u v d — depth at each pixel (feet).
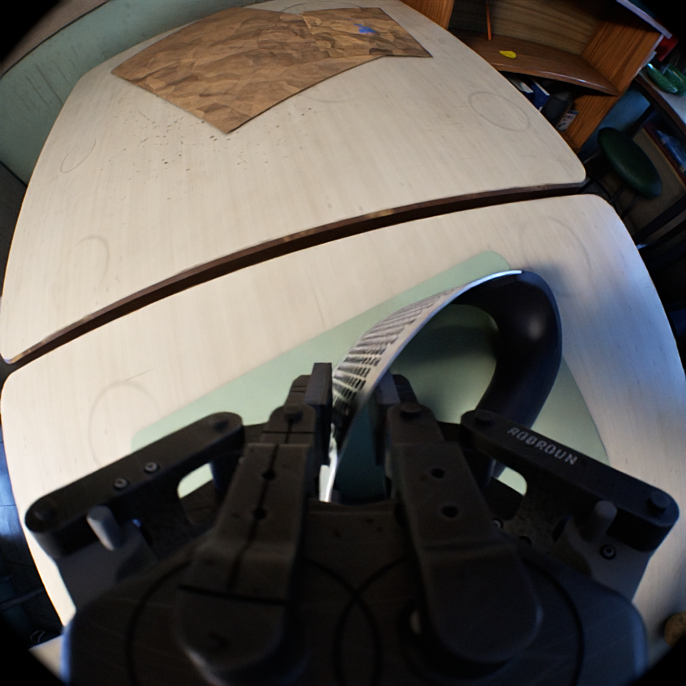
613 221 0.685
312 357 0.559
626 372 0.573
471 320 0.583
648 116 2.200
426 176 0.679
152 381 0.549
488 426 0.229
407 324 0.366
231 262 0.636
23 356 0.560
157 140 0.717
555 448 0.188
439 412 0.540
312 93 0.761
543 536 0.169
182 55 0.870
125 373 0.550
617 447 0.530
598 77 1.525
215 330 0.577
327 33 0.878
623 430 0.539
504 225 0.652
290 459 0.172
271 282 0.602
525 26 1.419
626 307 0.616
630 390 0.563
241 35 0.900
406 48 0.852
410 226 0.641
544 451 0.188
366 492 0.504
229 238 0.626
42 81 0.819
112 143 0.727
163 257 0.615
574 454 0.178
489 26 1.365
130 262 0.612
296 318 0.586
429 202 0.667
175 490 0.180
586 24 1.248
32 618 1.744
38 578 2.033
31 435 0.498
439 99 0.771
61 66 0.828
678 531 0.456
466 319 0.583
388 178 0.673
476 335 0.576
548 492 0.167
